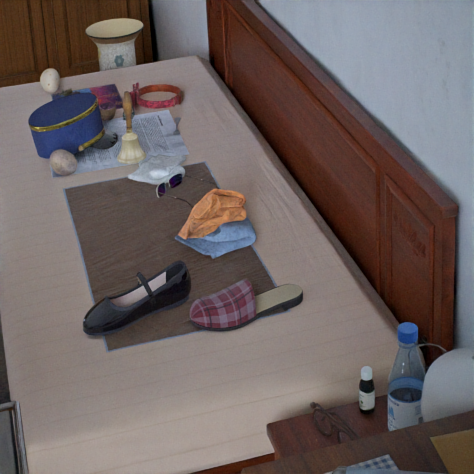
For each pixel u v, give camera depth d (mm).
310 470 1422
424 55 2080
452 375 1647
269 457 2072
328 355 2103
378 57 2321
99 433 1963
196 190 2788
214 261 2459
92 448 1956
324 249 2467
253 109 3262
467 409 1607
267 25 2976
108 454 1963
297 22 2867
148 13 5005
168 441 1985
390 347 2111
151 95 3413
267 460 2073
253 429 2019
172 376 2082
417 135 2168
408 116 2201
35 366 2146
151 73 3590
